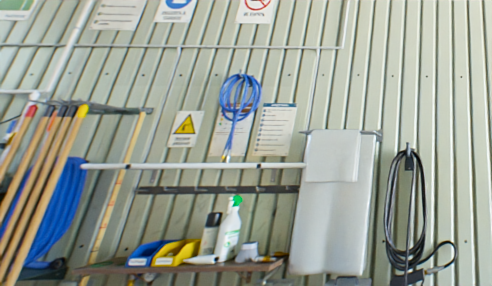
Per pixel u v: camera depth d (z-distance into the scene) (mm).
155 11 1943
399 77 1862
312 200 1504
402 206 1608
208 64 1836
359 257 1408
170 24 1923
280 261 1407
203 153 1660
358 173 1558
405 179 1656
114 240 1500
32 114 1462
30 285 1423
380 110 1789
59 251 1472
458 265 1526
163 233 1527
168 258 1325
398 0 2050
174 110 1731
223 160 1659
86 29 1880
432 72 1880
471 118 1801
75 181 1511
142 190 1547
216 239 1458
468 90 1856
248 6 1980
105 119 1696
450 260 1531
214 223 1456
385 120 1763
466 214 1608
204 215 1553
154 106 1734
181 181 1604
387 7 2030
